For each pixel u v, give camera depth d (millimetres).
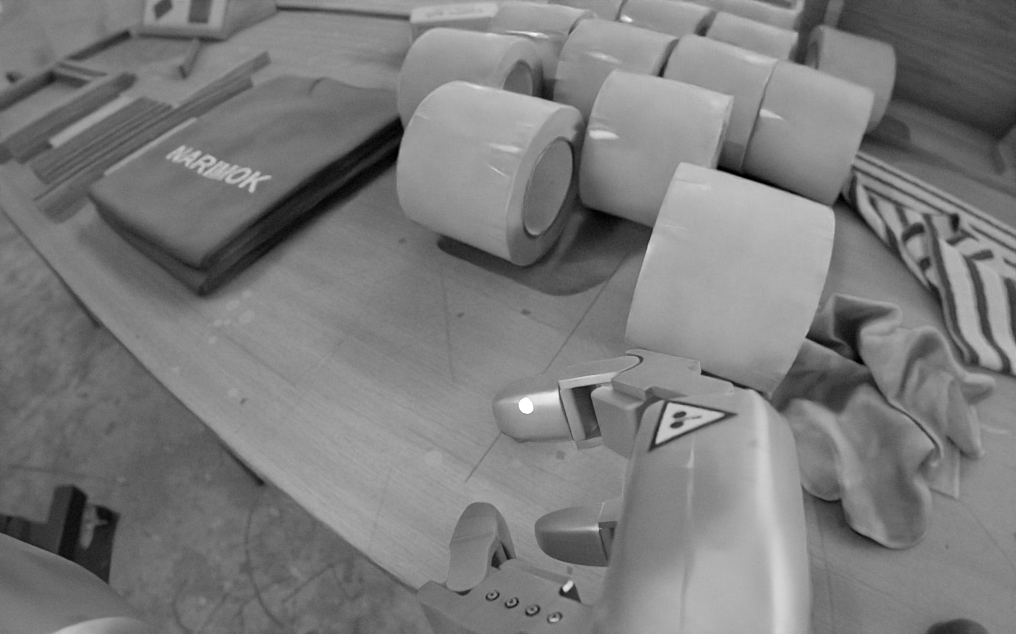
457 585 125
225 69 802
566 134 385
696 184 292
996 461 300
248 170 484
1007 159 589
